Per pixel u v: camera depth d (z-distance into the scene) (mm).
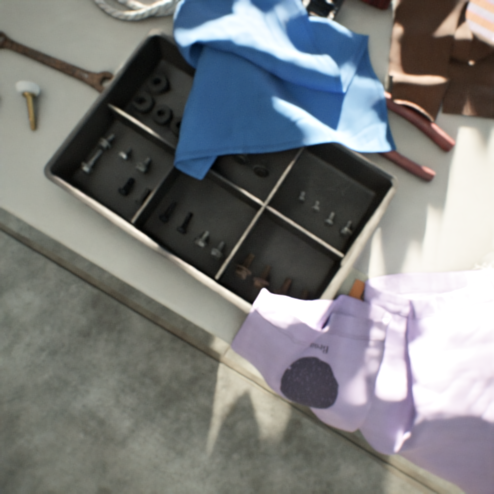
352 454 1077
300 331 350
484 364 349
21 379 1081
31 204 408
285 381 388
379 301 398
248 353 388
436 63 442
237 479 1058
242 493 1053
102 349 1099
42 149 417
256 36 387
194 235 405
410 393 381
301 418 1087
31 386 1079
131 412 1076
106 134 418
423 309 391
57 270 1129
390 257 411
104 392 1082
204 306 397
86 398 1078
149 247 404
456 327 375
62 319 1109
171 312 1121
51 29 439
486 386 344
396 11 451
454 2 437
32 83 408
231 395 1091
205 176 409
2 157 414
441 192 423
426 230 416
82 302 1118
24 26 438
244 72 384
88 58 435
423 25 441
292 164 385
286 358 361
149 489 1048
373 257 410
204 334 1114
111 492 1044
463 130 435
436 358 372
